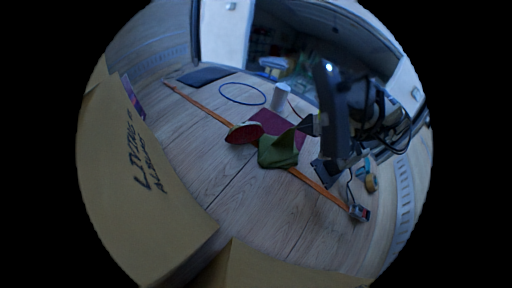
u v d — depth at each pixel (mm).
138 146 118
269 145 360
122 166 52
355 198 299
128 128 99
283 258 185
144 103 431
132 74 362
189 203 186
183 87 540
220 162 318
